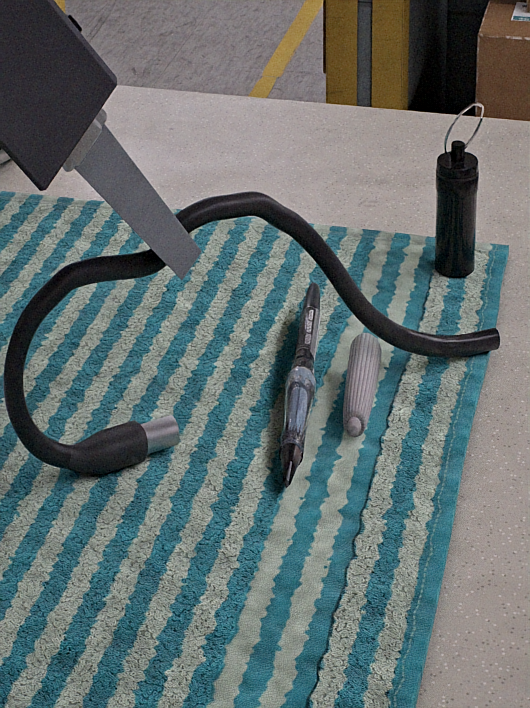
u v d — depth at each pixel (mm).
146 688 558
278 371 726
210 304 777
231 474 662
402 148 932
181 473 663
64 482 659
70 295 788
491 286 786
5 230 846
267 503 645
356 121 965
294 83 4133
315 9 4577
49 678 563
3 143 537
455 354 724
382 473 660
